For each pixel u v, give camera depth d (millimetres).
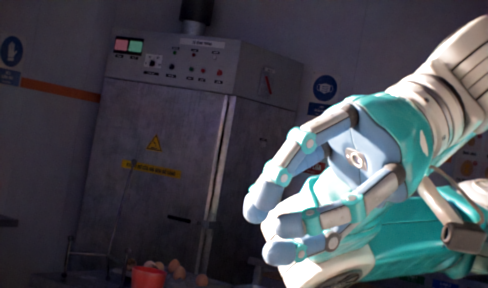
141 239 4952
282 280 3851
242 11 5734
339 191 781
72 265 5189
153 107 4992
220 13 5820
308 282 852
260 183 571
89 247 5136
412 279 4333
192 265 4764
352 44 5315
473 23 660
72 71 5095
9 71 4678
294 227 562
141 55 5069
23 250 4966
